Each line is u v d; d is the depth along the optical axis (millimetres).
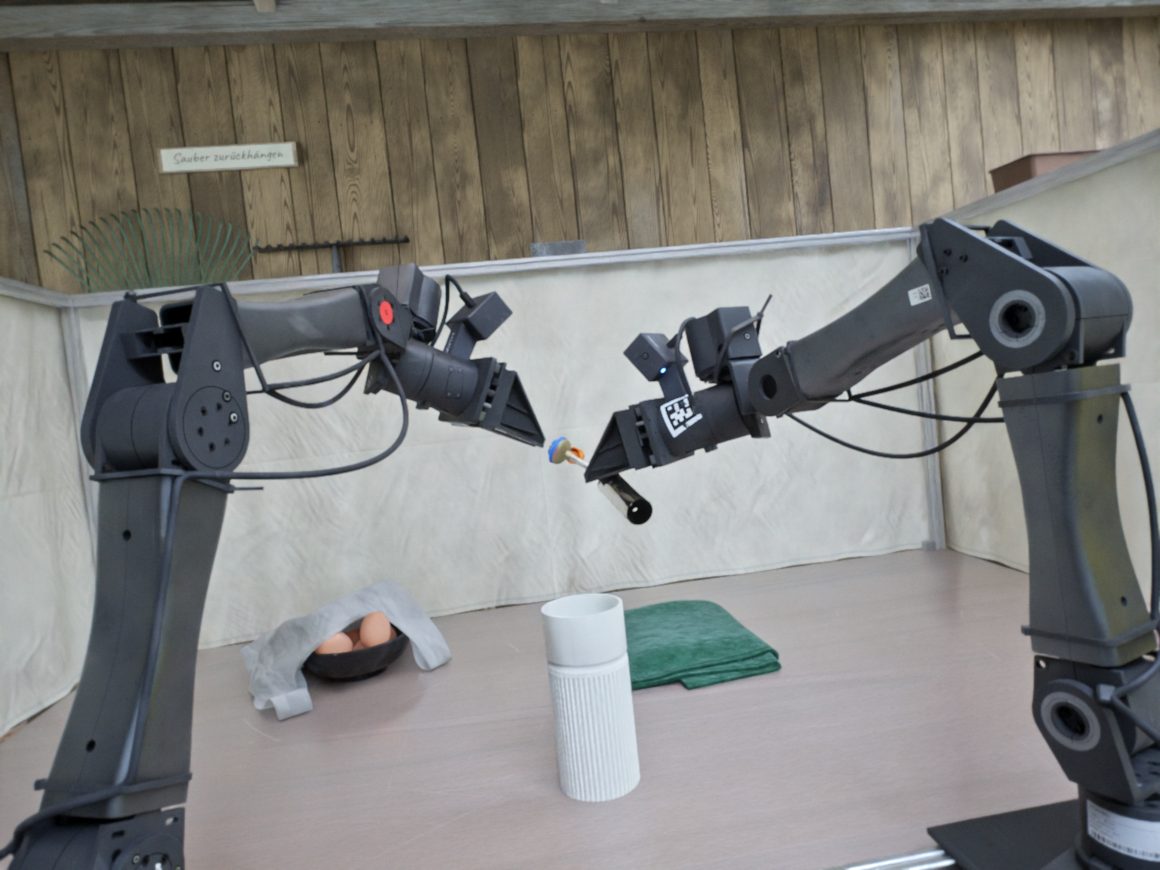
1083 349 498
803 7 2016
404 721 960
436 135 1947
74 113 1814
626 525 1478
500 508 1443
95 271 1803
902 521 1553
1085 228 1116
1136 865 484
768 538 1507
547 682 1040
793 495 1518
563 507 1455
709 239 2070
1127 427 1074
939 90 2160
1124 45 2247
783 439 1511
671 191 2049
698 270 1473
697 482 1493
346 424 1396
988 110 2186
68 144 1815
